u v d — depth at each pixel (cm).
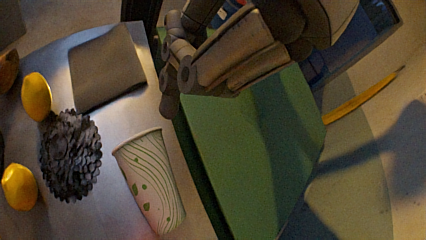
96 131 18.4
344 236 17.7
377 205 15.0
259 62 6.8
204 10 8.1
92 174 16.4
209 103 29.8
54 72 15.5
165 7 162.7
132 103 23.4
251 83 7.8
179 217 17.0
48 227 9.1
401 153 15.0
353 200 23.2
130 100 23.3
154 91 26.3
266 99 41.5
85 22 97.4
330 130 81.1
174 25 8.7
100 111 19.8
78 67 18.2
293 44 5.3
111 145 19.5
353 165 33.8
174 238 20.0
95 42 21.2
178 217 16.9
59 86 15.9
